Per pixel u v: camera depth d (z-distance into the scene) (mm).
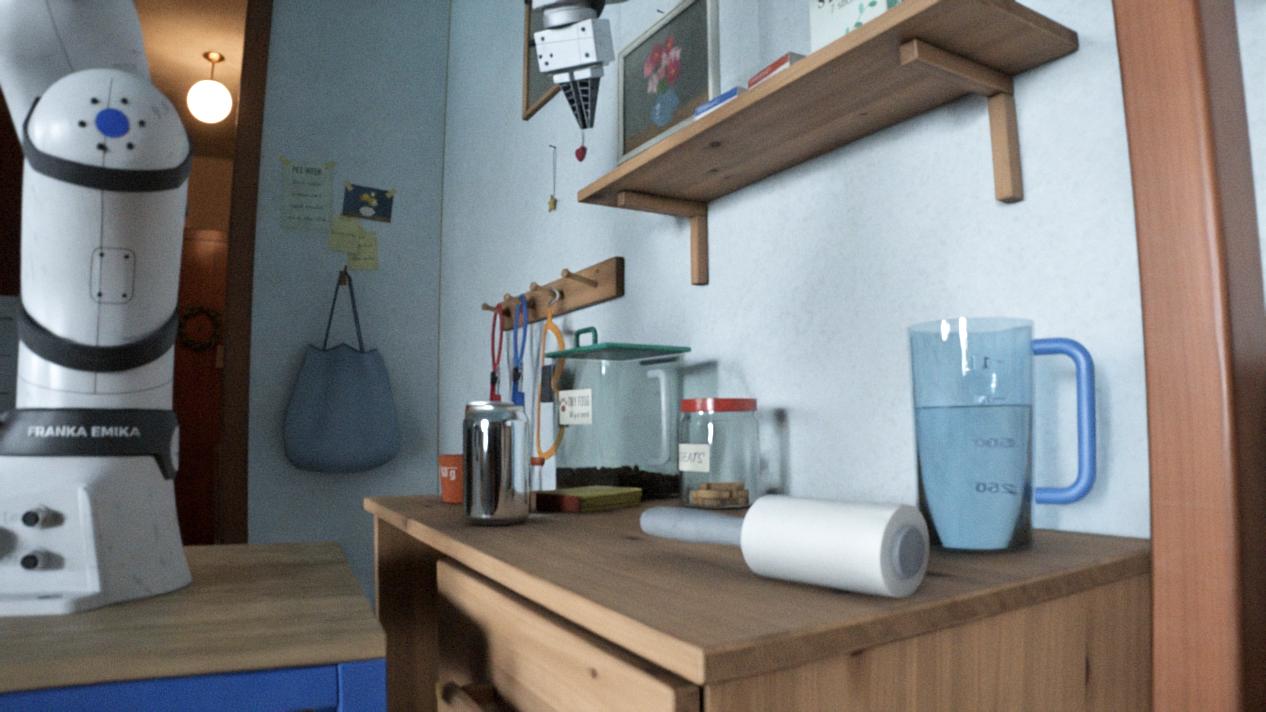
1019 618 461
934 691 418
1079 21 647
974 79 674
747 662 341
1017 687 457
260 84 2182
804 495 950
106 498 520
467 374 2148
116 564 519
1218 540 259
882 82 729
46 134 475
